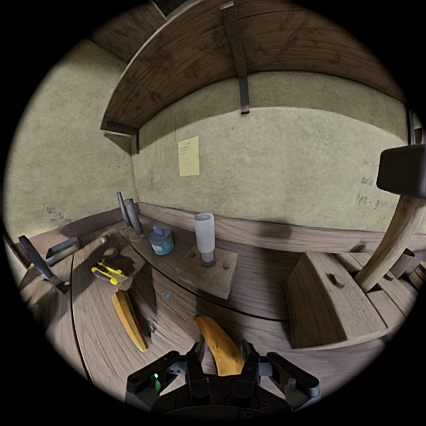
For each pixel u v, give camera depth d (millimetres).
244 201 264
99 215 301
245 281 161
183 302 117
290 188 205
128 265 166
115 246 218
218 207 304
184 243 285
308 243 200
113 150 320
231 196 275
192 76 137
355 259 59
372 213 100
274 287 138
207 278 132
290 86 110
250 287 147
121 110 177
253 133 196
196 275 136
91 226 259
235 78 147
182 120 250
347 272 51
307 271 87
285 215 229
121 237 271
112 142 301
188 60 87
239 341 61
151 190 431
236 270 190
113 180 360
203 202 321
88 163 217
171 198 382
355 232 131
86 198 234
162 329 68
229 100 182
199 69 117
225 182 268
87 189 234
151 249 241
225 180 266
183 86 168
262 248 257
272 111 158
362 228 125
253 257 226
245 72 115
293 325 61
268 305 107
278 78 111
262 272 178
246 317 94
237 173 247
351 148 100
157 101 205
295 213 216
